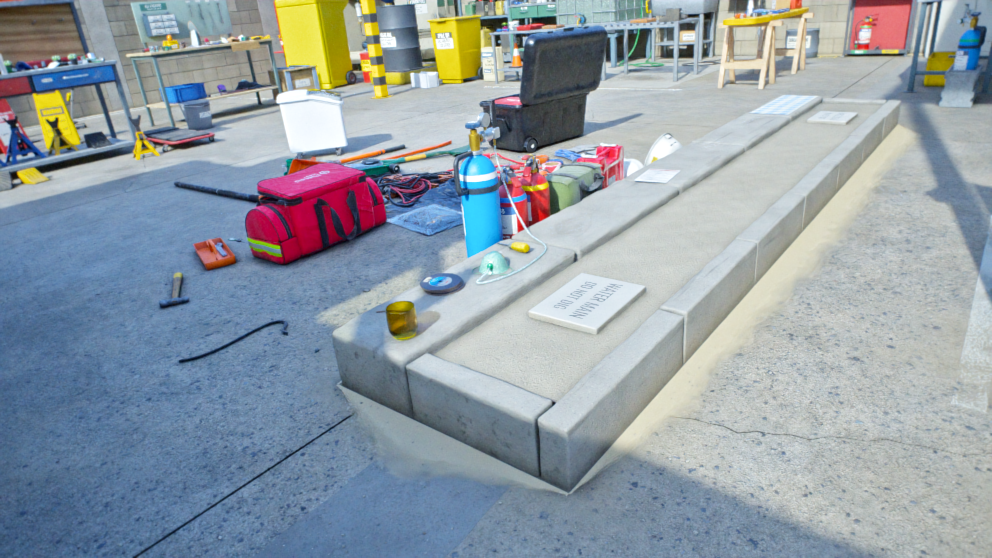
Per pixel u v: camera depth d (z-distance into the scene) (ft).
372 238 9.581
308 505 4.432
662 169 9.591
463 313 5.695
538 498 4.313
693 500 4.174
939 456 4.338
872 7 24.783
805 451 4.509
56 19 17.561
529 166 7.891
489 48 26.723
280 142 17.898
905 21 24.276
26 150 17.239
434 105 22.032
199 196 12.920
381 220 10.055
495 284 6.218
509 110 13.625
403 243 9.259
